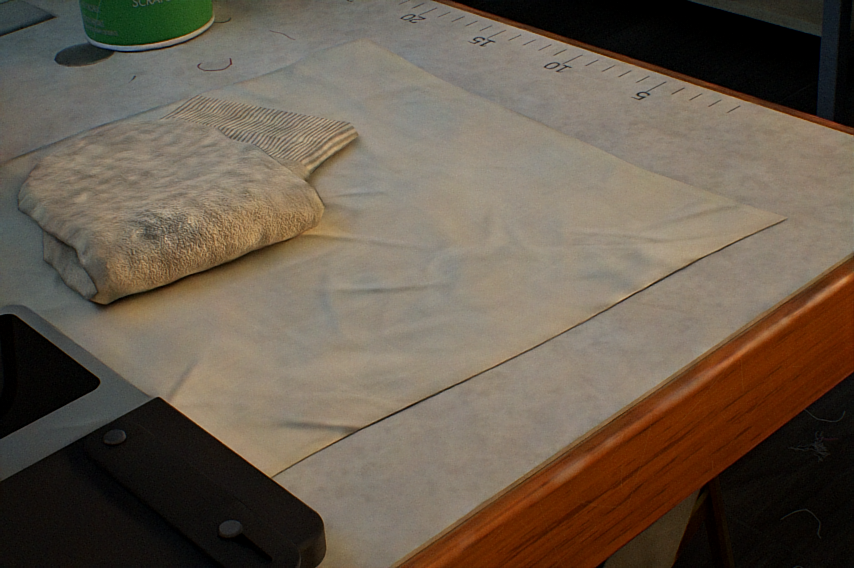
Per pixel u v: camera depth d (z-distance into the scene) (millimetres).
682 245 515
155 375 470
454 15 729
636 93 631
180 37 723
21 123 655
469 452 424
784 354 476
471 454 423
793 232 518
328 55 690
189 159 569
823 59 2223
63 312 508
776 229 521
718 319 474
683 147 583
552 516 414
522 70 663
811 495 1629
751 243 514
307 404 449
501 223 539
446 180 572
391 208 556
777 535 1577
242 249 520
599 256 513
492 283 503
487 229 536
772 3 2338
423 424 437
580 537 427
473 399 446
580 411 437
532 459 419
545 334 473
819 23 2251
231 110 629
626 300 488
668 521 574
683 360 455
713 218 530
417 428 436
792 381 485
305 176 575
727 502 1630
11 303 516
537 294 494
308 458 427
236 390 459
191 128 597
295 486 417
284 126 610
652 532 568
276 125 612
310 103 647
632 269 503
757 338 464
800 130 588
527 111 624
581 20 2921
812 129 588
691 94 626
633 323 476
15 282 529
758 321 475
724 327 470
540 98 635
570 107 624
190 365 473
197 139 587
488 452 423
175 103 659
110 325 498
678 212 535
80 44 733
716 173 562
